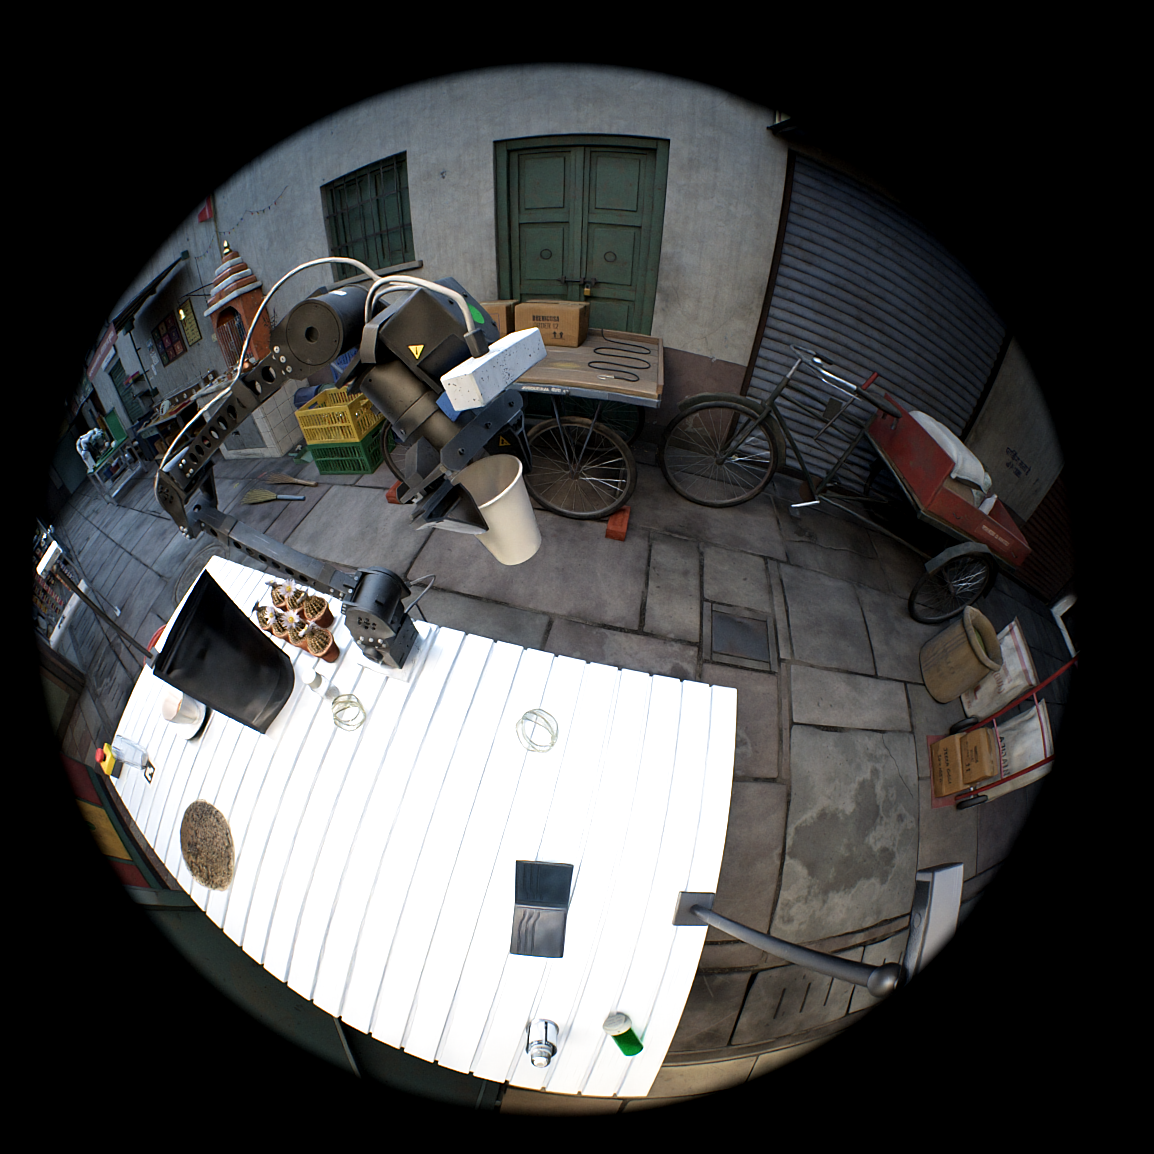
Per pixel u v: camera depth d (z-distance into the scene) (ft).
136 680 3.744
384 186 3.708
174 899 0.789
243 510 6.779
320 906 1.121
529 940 1.152
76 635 3.940
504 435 1.020
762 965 2.072
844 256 3.143
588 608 5.155
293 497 6.755
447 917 1.214
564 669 2.093
